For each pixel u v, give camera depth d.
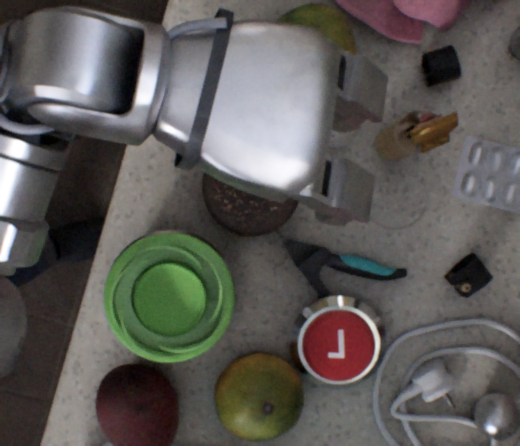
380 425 0.816
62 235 1.654
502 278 0.829
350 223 0.820
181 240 0.631
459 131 0.826
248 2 0.815
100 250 0.813
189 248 0.616
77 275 1.677
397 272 0.808
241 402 0.750
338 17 0.767
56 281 1.675
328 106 0.422
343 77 0.451
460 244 0.827
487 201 0.826
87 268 1.679
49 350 1.675
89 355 0.806
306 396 0.818
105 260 0.807
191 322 0.617
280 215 0.741
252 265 0.815
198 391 0.812
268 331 0.816
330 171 0.442
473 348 0.821
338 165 0.448
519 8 0.830
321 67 0.422
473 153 0.822
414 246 0.824
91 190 1.679
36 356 1.674
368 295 0.822
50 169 0.454
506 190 0.825
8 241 0.430
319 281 0.804
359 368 0.784
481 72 0.828
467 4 0.820
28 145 0.428
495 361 0.829
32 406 1.673
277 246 0.816
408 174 0.824
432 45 0.825
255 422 0.753
